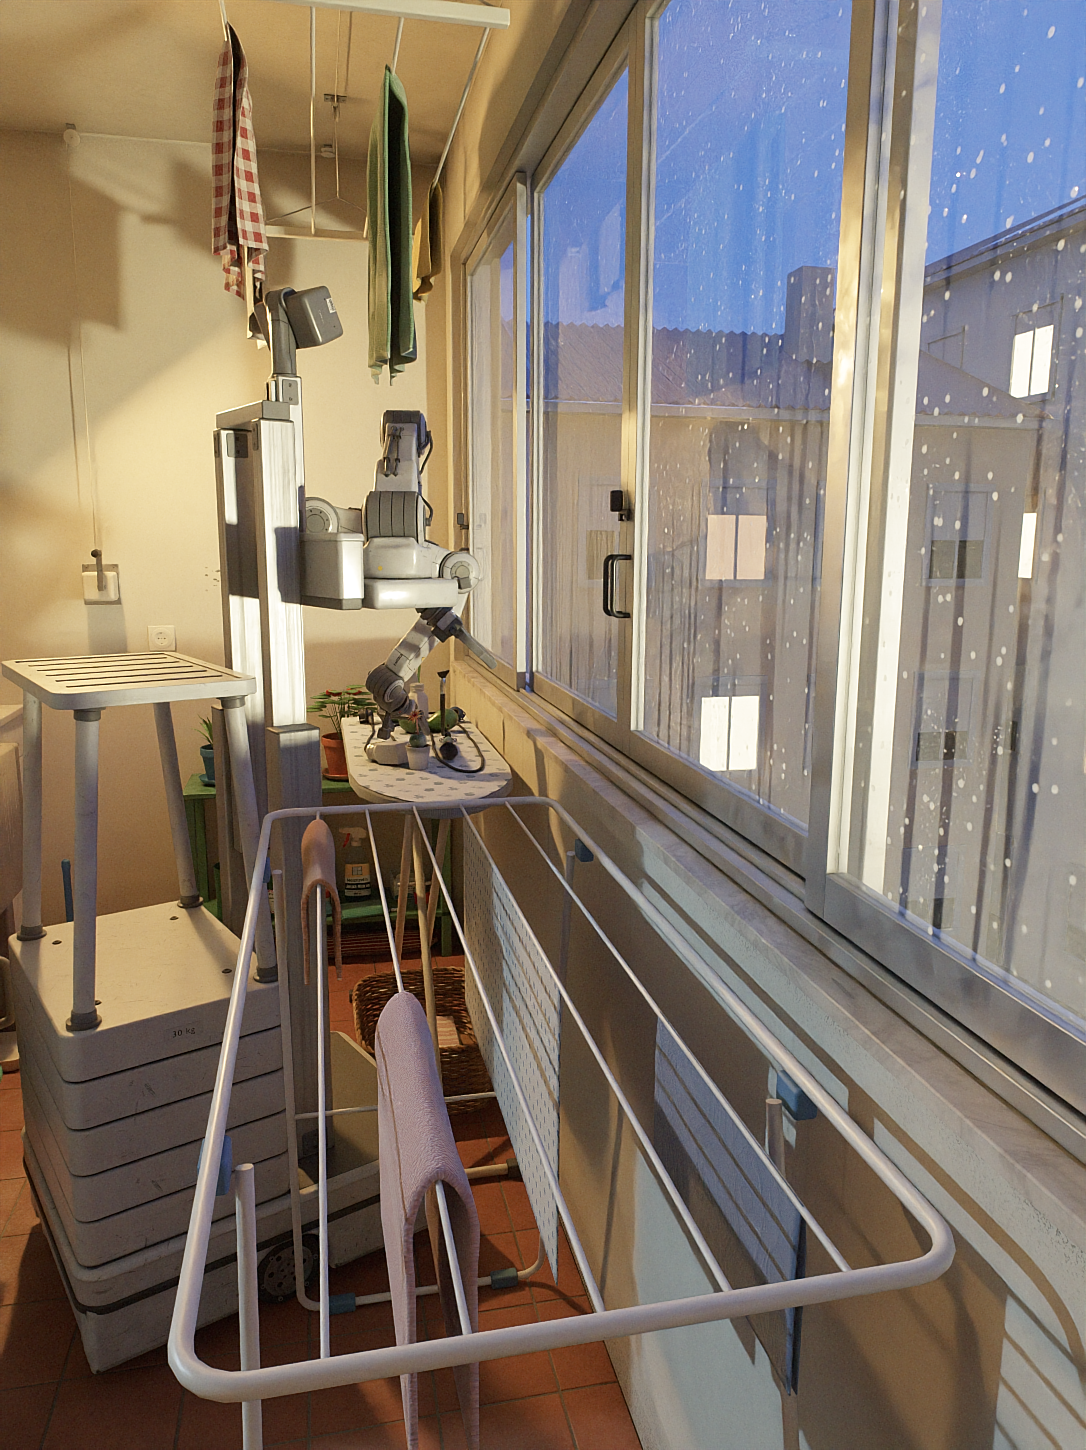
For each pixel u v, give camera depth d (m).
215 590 3.316
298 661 1.820
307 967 1.350
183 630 3.316
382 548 1.764
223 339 3.192
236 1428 1.587
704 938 1.232
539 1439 1.571
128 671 1.751
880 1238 0.855
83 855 1.541
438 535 3.445
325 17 2.332
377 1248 1.920
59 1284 1.891
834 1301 0.939
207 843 3.452
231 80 1.699
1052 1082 0.707
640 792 1.562
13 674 1.745
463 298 3.187
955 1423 0.759
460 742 2.499
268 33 2.407
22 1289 1.878
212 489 3.261
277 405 1.730
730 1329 1.192
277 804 1.789
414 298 2.755
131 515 3.221
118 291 3.103
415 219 3.255
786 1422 0.858
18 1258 1.959
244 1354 0.766
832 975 0.951
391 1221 0.913
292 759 1.779
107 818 3.365
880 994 0.899
